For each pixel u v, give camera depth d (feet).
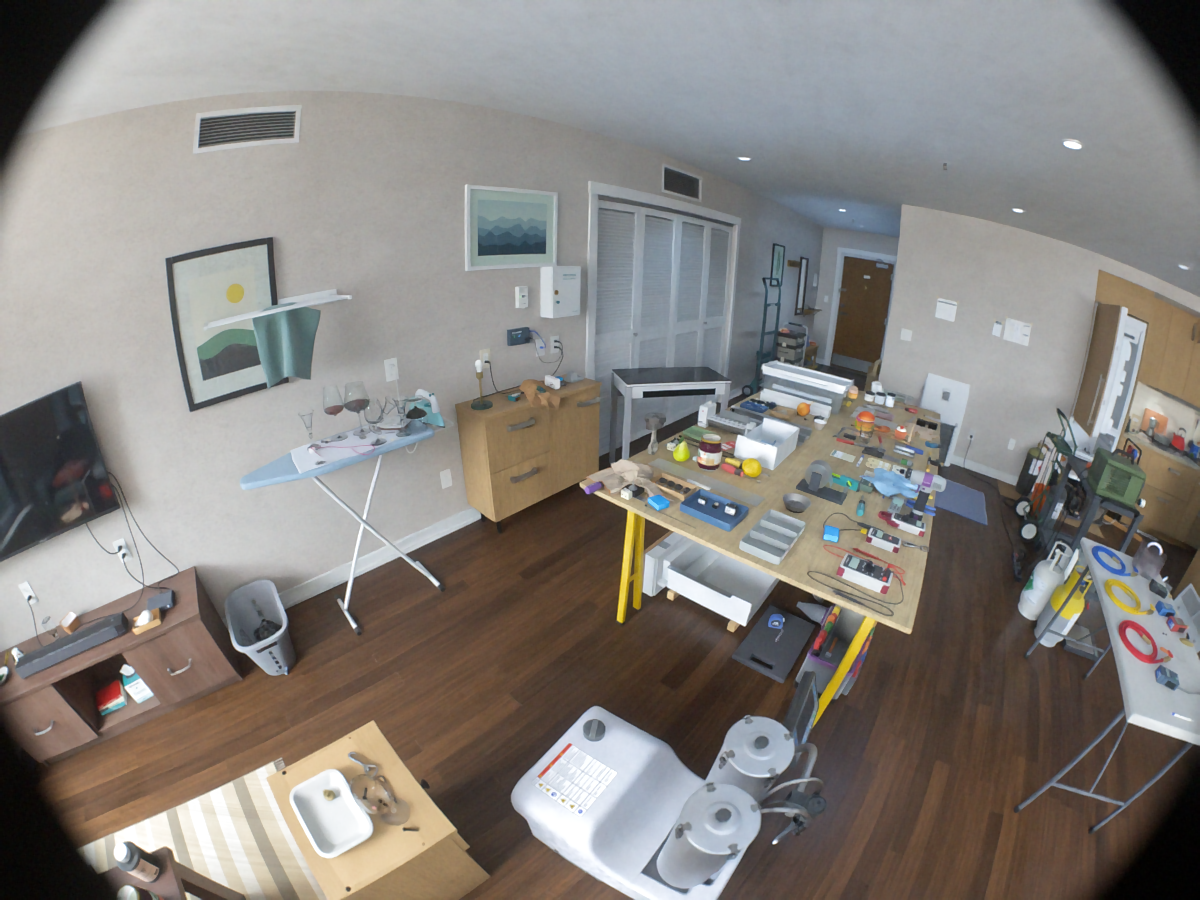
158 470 4.000
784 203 15.882
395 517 7.570
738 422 6.979
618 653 6.036
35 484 2.172
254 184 4.013
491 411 7.594
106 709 2.614
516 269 8.051
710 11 3.037
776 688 5.345
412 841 2.061
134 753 2.513
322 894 2.179
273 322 4.505
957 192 7.599
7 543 1.737
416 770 3.989
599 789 3.133
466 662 5.680
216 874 1.777
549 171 7.776
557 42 3.945
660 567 7.077
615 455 12.178
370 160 5.190
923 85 3.397
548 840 3.133
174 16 1.169
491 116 6.372
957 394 11.413
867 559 3.968
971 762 3.545
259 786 3.095
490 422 7.482
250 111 3.450
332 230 5.199
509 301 8.181
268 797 3.014
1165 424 6.908
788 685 5.373
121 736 2.595
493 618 6.548
